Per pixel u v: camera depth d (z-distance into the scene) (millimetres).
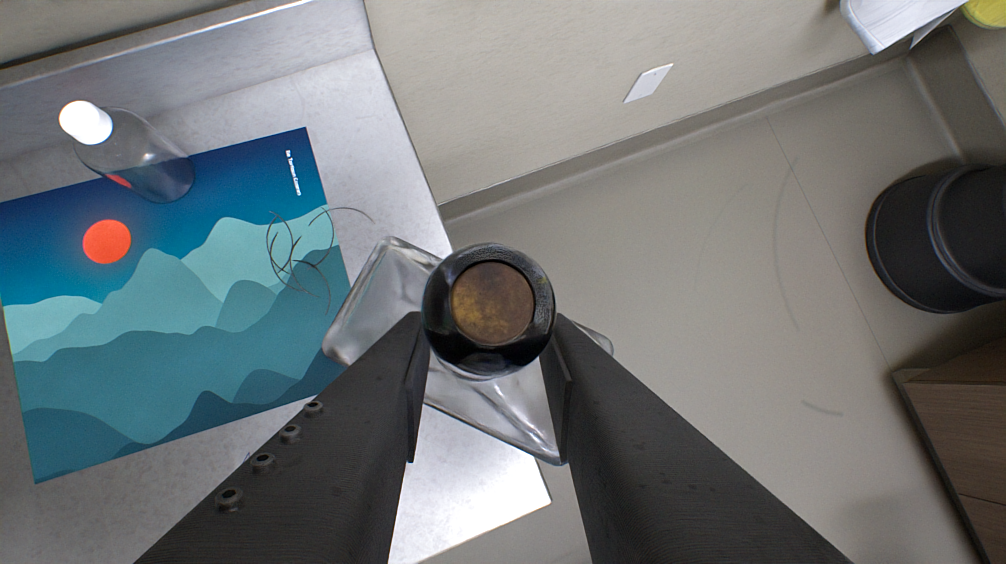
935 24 981
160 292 537
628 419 74
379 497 63
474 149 1083
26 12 436
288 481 59
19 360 515
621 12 794
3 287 525
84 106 428
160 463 510
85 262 536
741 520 55
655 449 67
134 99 534
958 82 1587
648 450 67
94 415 512
